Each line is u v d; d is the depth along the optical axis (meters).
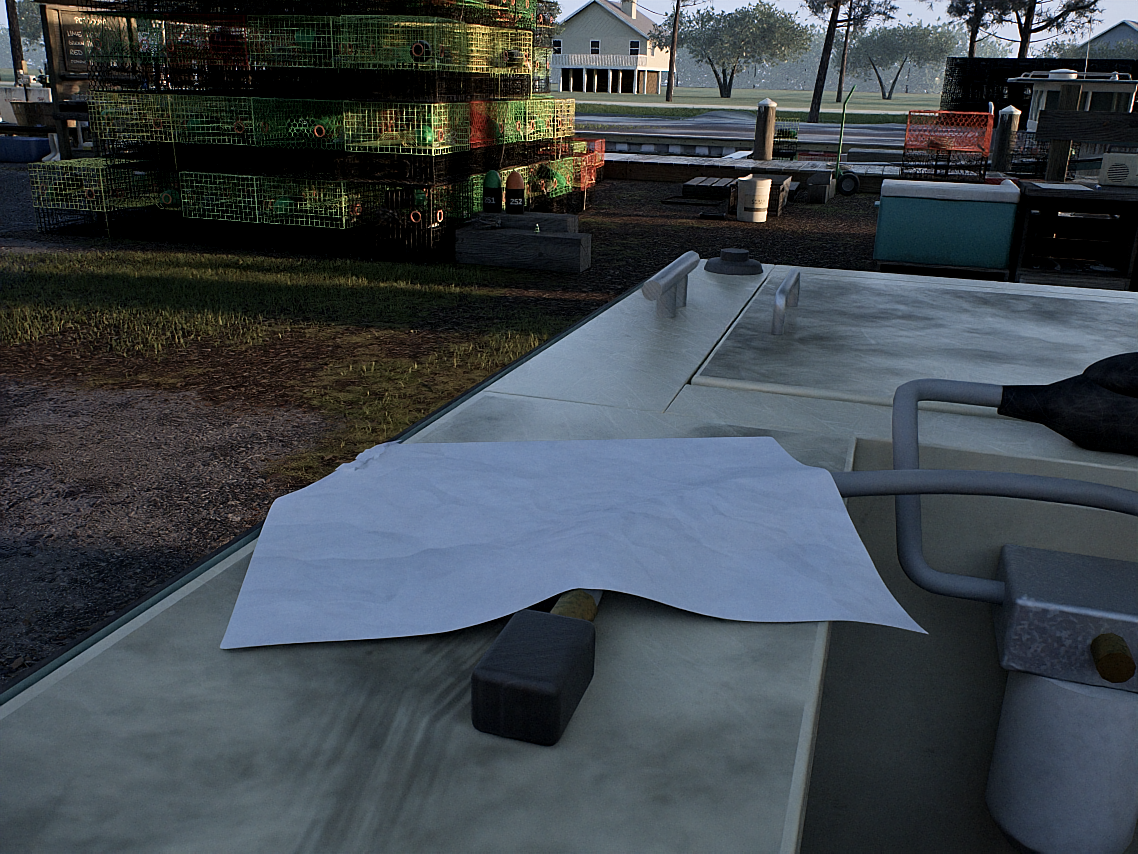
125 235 7.441
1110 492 0.527
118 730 0.319
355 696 0.340
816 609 0.402
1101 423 0.575
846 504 0.511
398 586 0.410
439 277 6.247
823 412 0.650
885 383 0.703
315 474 3.128
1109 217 5.846
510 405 0.647
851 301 0.969
